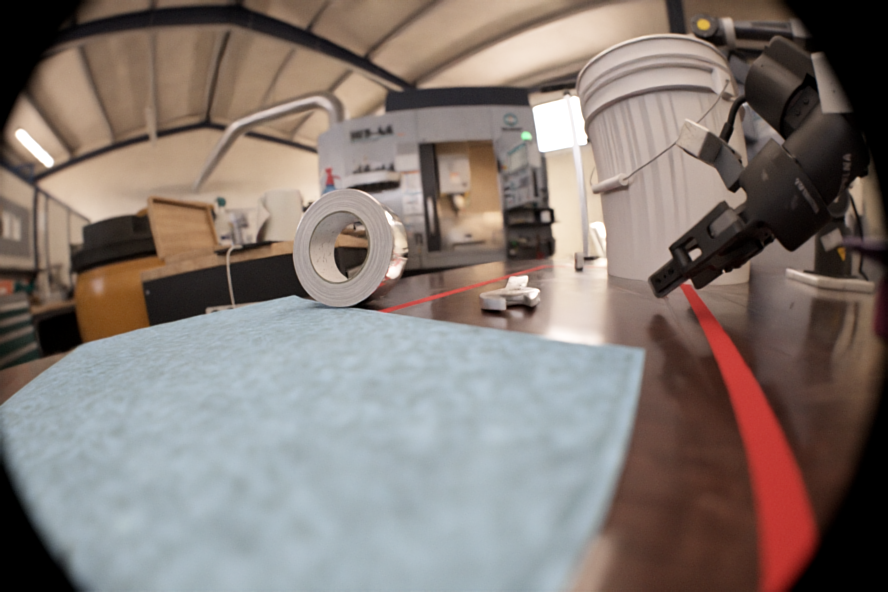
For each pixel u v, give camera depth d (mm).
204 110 4351
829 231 135
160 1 1224
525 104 2552
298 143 6812
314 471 63
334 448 74
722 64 178
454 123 2578
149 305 585
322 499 54
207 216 839
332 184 1197
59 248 1423
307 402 102
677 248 155
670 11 1659
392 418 90
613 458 56
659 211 289
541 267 622
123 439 58
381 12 2920
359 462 68
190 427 76
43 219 1038
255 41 3051
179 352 167
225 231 920
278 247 586
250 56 3388
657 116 249
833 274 137
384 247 280
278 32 2619
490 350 145
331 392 110
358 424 87
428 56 4007
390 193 2714
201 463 59
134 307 767
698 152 135
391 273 295
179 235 673
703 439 54
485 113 2552
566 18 2533
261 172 6237
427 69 4385
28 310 509
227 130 3074
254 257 585
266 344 182
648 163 273
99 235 630
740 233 107
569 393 92
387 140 2614
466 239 3187
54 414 53
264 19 2444
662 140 256
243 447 70
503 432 77
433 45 3711
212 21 1917
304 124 5912
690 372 91
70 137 2021
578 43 3124
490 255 2818
